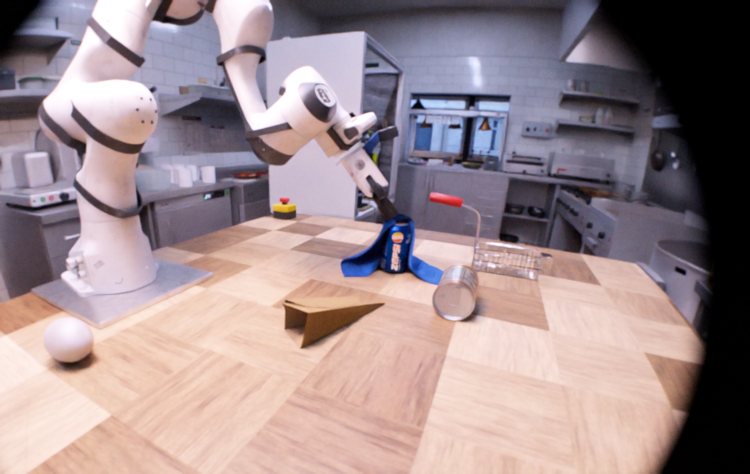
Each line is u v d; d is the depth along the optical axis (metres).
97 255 0.620
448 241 1.100
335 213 2.071
